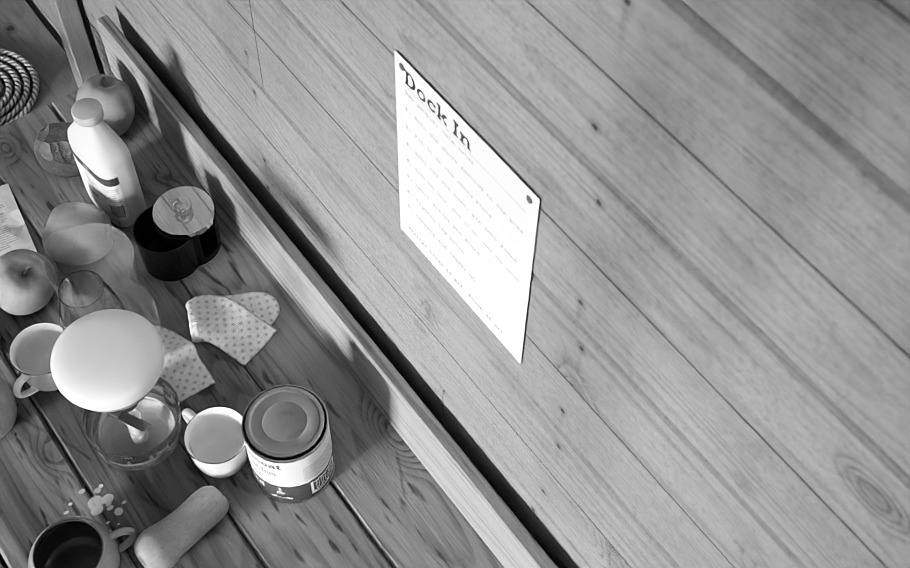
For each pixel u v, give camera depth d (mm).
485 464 1601
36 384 1710
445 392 1594
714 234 885
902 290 745
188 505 1609
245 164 1835
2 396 1652
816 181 761
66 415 1730
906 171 691
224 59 1656
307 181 1623
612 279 1048
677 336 1004
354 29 1238
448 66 1104
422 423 1599
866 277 767
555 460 1381
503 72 1025
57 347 1523
